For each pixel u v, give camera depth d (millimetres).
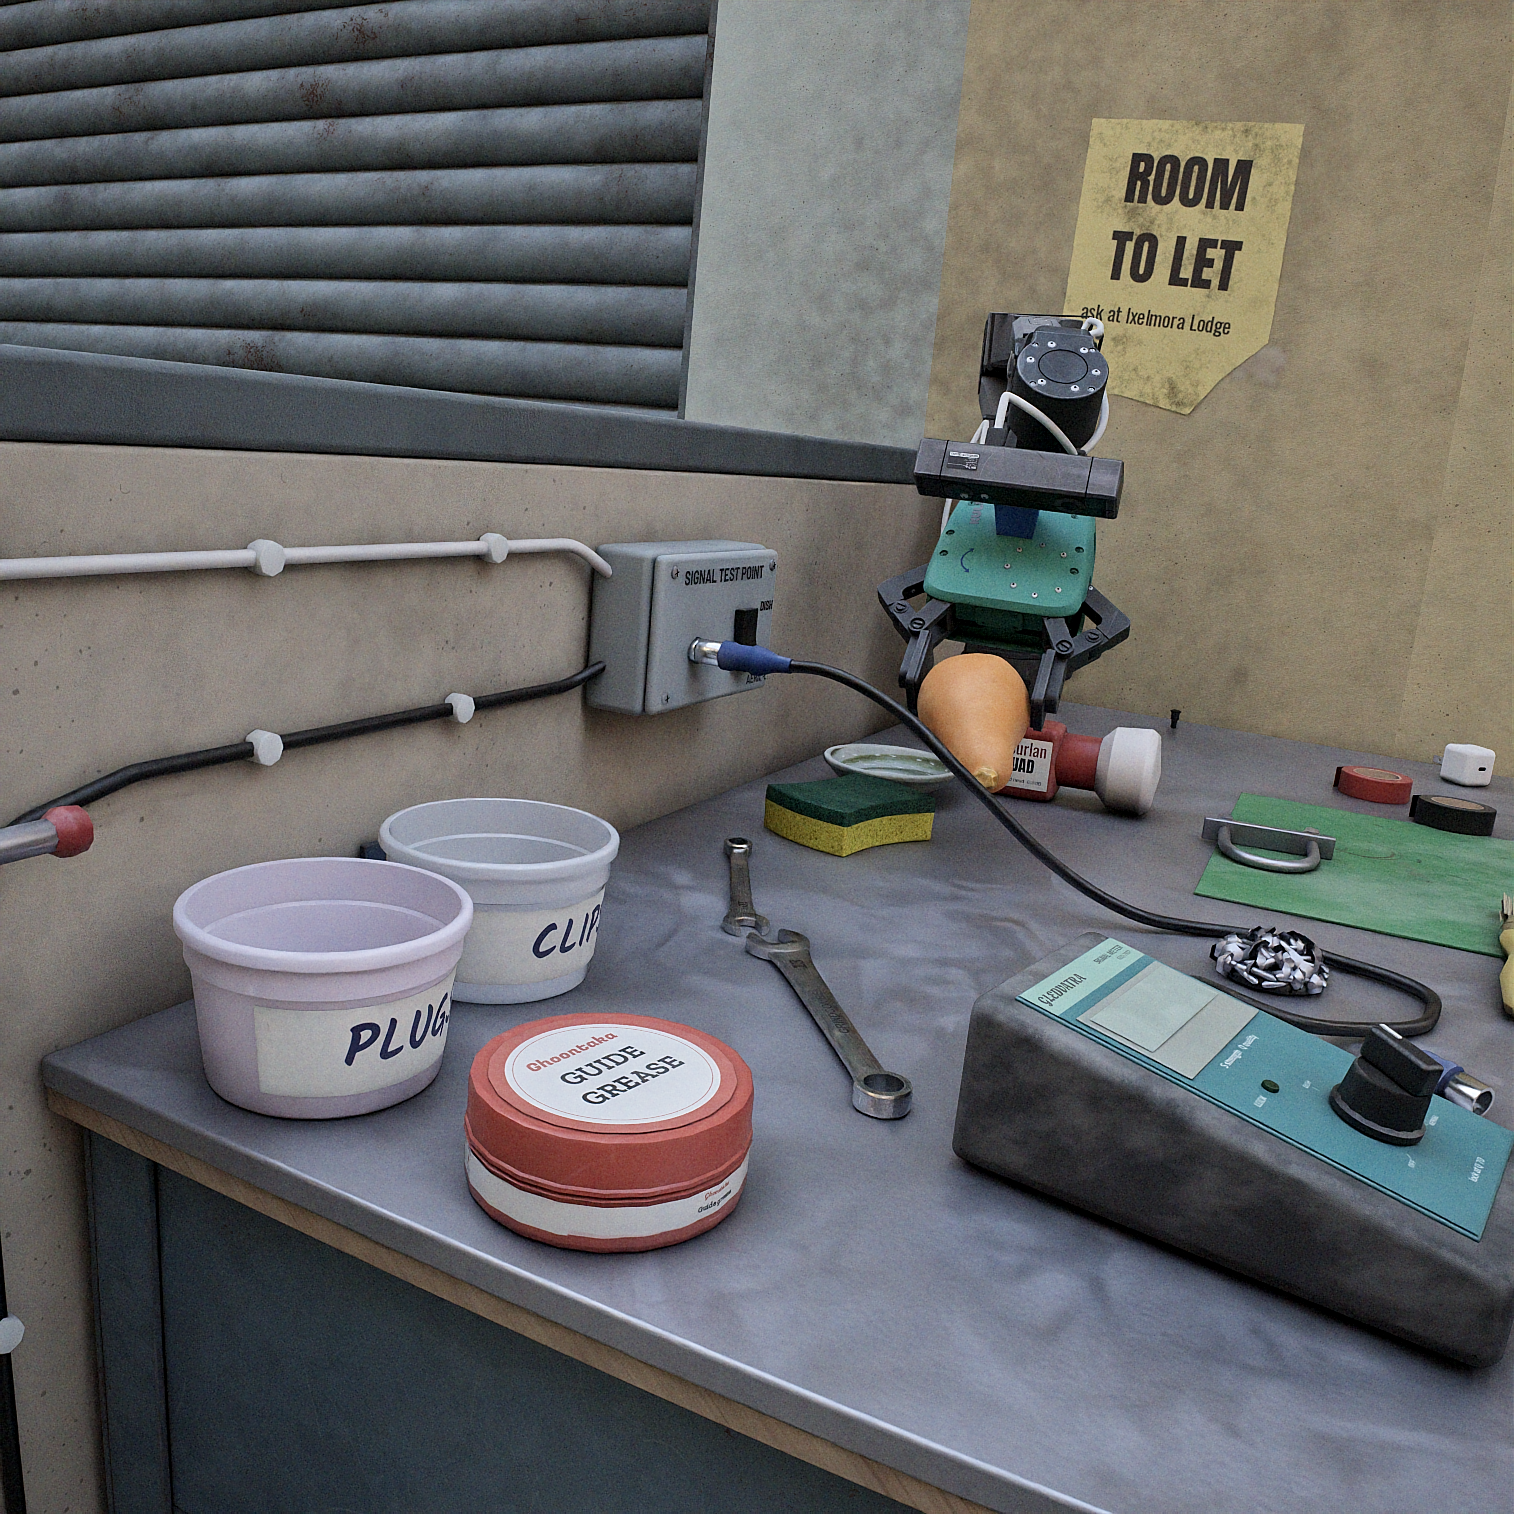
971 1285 373
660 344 1660
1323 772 1140
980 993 587
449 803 585
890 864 763
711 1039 433
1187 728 1290
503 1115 373
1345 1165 369
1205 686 1331
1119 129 1279
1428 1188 366
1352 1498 300
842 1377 330
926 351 1407
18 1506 466
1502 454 1175
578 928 538
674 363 1642
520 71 1672
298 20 1827
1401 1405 334
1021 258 1345
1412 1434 323
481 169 1733
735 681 784
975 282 1371
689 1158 373
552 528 673
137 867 480
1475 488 1190
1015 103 1321
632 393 1678
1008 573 816
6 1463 461
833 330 1450
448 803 585
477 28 1694
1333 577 1259
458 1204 390
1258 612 1296
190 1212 450
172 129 1984
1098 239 1306
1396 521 1226
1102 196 1297
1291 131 1209
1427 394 1196
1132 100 1270
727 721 889
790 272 1462
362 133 1804
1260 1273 377
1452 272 1169
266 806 533
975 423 1395
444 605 609
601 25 1613
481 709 638
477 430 605
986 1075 423
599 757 753
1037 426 839
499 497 630
